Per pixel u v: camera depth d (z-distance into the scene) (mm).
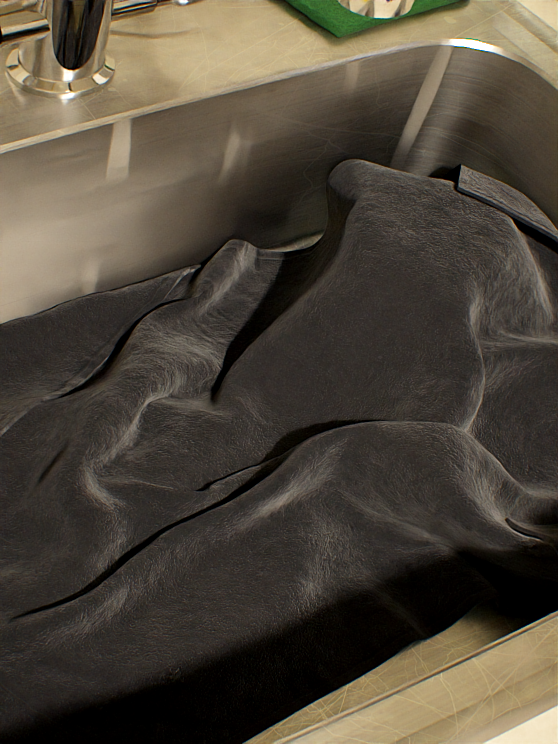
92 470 728
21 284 779
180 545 713
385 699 521
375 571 746
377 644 714
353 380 774
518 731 522
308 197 856
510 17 805
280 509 738
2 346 788
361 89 785
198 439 754
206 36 750
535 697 528
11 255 751
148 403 771
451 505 710
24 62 694
